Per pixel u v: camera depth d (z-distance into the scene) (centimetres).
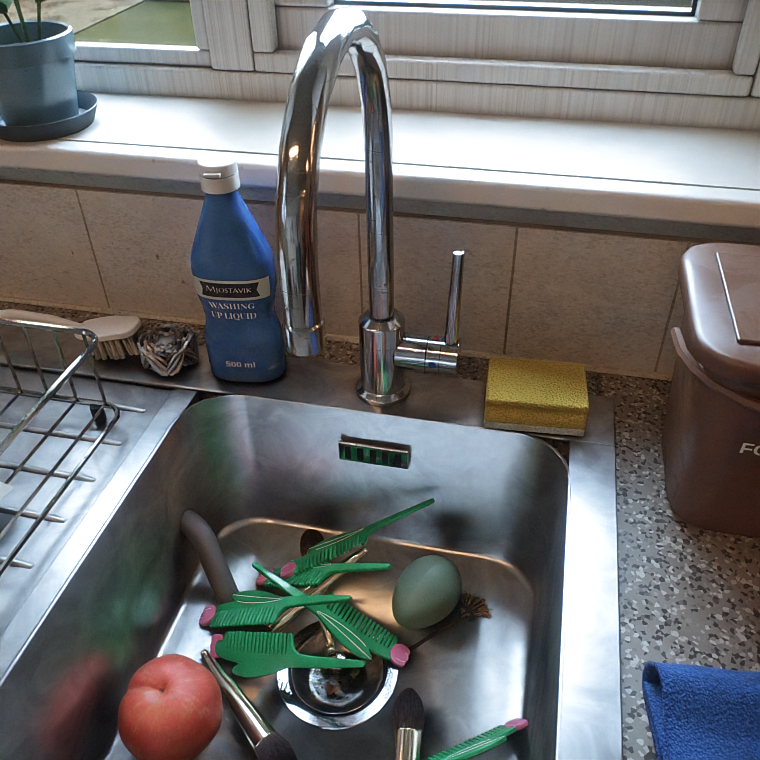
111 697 63.0
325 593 71.7
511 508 73.1
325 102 39.8
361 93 53.9
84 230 79.5
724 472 53.9
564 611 53.0
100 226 78.7
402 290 75.1
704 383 50.8
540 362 70.2
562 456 65.4
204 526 72.9
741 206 60.4
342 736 63.4
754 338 48.3
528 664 68.2
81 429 70.1
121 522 62.2
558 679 49.2
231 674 68.1
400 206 70.4
